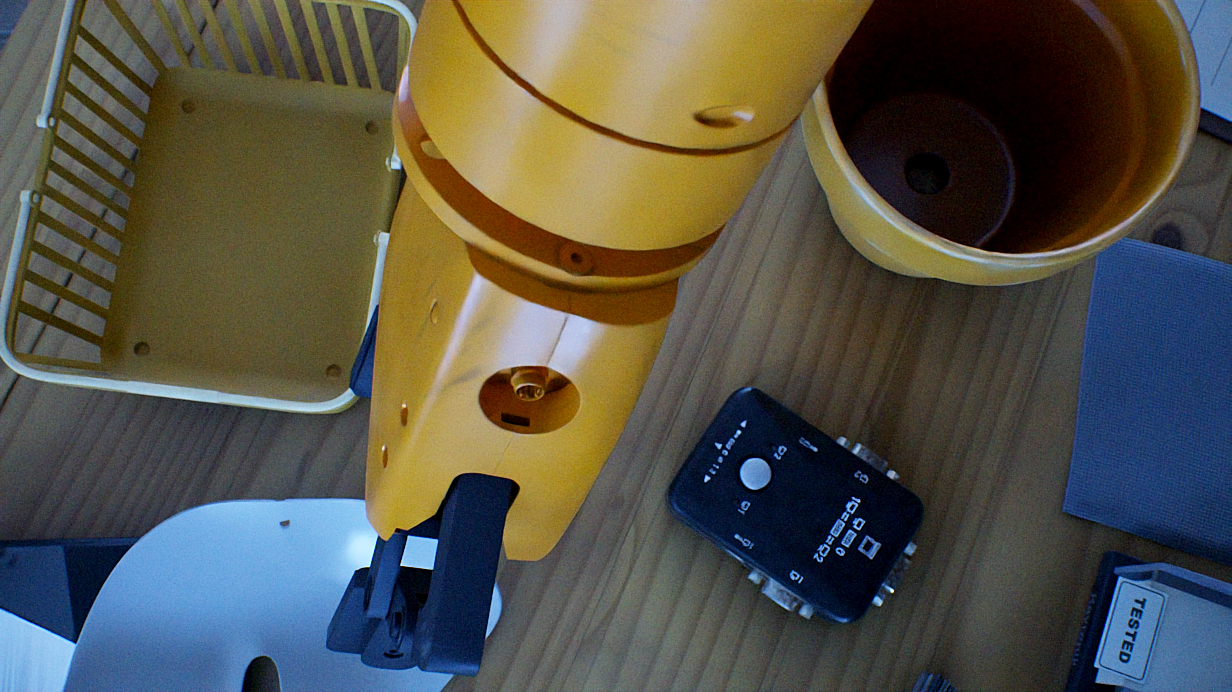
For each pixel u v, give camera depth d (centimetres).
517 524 31.4
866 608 55.0
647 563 57.6
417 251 29.4
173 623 52.3
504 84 23.6
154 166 60.0
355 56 62.0
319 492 57.8
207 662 53.6
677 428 58.8
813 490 55.7
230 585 52.9
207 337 58.7
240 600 53.4
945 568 57.9
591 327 26.5
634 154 23.8
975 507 58.5
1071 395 59.6
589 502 58.1
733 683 56.7
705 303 60.0
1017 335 60.1
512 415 28.8
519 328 26.5
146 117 59.7
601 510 58.0
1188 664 51.6
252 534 52.4
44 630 54.3
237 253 59.5
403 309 30.1
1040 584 57.9
